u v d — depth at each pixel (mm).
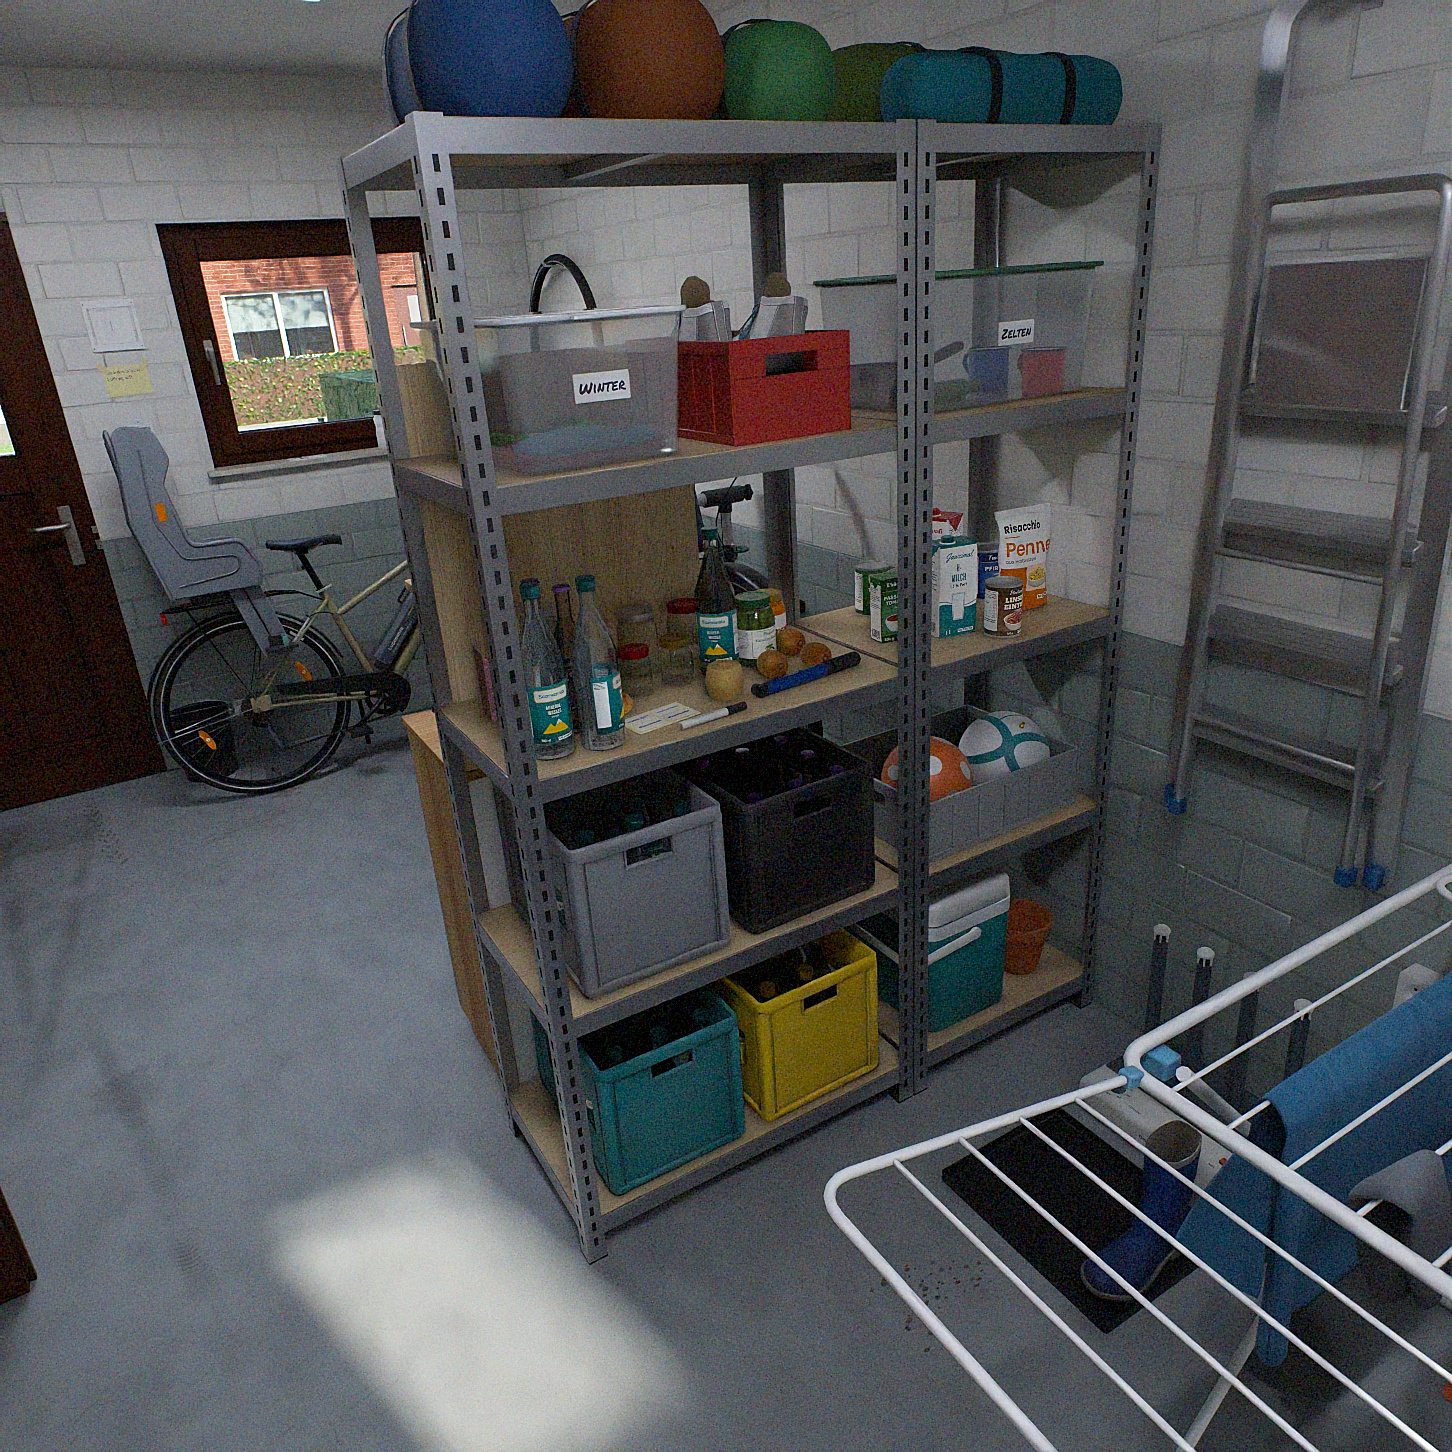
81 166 3689
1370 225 1680
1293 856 2075
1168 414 2071
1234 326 1856
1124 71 1974
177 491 4129
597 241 3948
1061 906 2676
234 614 4365
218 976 3008
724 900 1961
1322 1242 1218
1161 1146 1939
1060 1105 1067
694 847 1897
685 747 1792
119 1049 2733
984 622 2183
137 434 3583
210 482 4178
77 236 3740
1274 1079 2243
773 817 1972
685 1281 1985
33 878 3623
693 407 1789
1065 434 2299
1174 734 2181
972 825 2285
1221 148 1854
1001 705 2683
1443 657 1744
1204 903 2288
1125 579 2242
